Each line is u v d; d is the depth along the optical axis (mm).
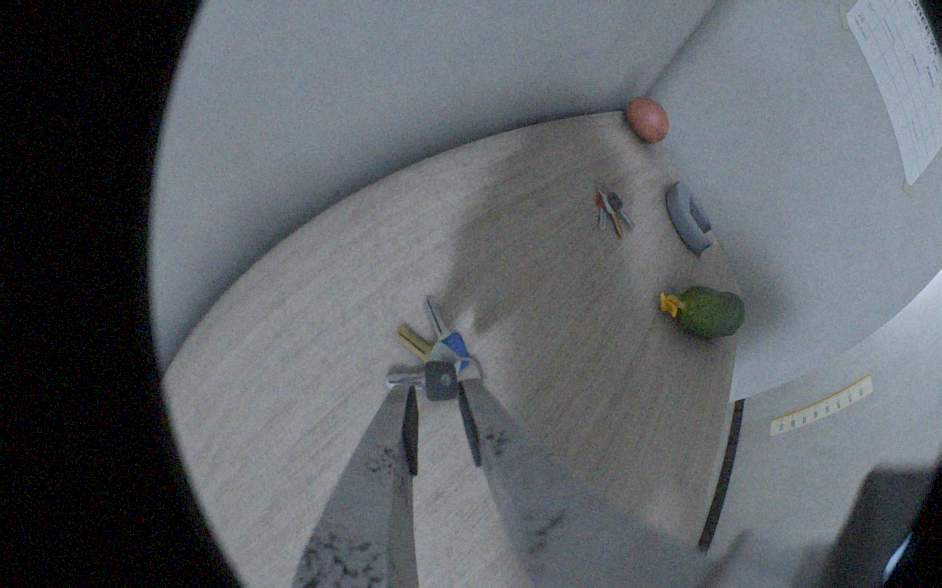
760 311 429
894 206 123
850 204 217
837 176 227
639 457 155
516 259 170
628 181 294
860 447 365
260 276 64
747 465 1124
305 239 91
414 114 135
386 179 137
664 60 359
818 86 203
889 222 140
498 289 155
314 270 91
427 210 147
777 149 309
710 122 385
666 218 313
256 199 55
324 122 79
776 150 311
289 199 81
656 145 409
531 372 144
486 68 153
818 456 642
